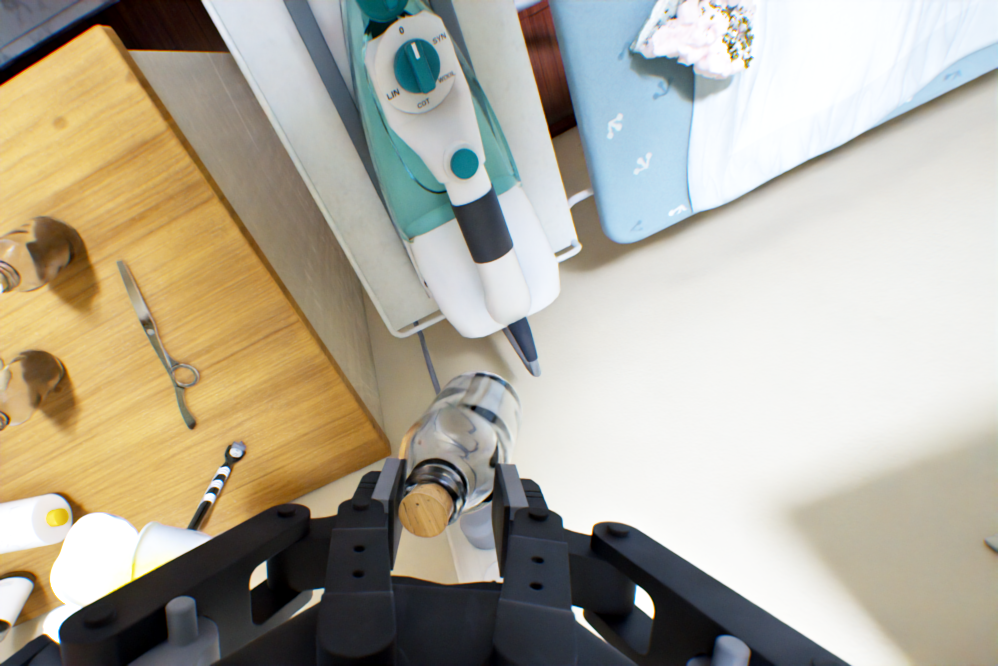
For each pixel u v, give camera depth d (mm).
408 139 334
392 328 521
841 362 430
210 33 1055
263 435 550
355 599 83
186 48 1063
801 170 664
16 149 373
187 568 104
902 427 369
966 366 382
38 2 881
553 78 1191
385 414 664
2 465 524
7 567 605
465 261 415
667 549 115
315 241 764
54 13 892
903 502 334
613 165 464
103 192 397
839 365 429
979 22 438
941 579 297
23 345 457
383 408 677
